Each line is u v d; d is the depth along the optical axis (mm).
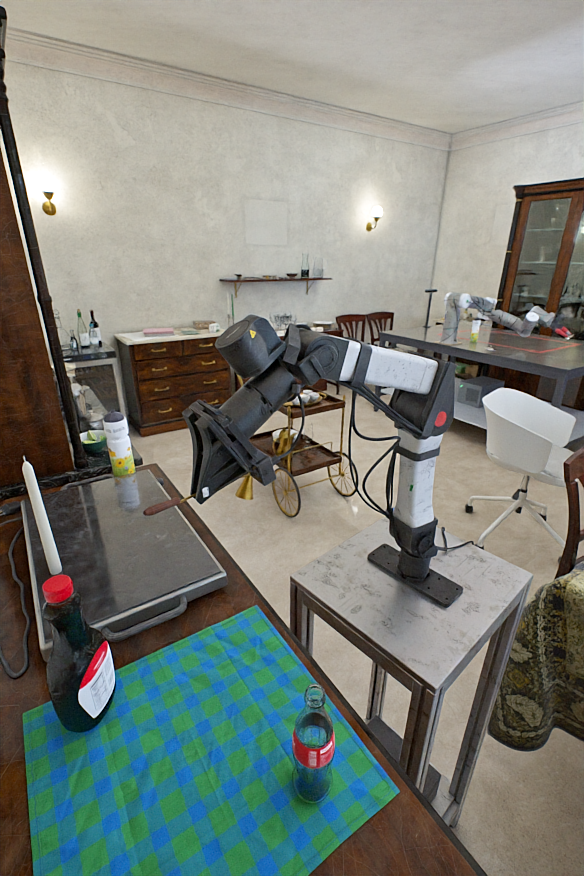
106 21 2811
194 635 761
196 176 3937
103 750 583
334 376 587
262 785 546
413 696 712
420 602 833
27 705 642
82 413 1746
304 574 903
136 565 859
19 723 617
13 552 970
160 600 780
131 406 4136
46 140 3270
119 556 884
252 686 671
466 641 749
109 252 3761
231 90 3801
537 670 1271
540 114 4463
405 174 5220
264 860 479
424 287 6071
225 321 4584
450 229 5691
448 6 2605
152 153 3683
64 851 484
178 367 3981
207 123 3837
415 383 668
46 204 3391
